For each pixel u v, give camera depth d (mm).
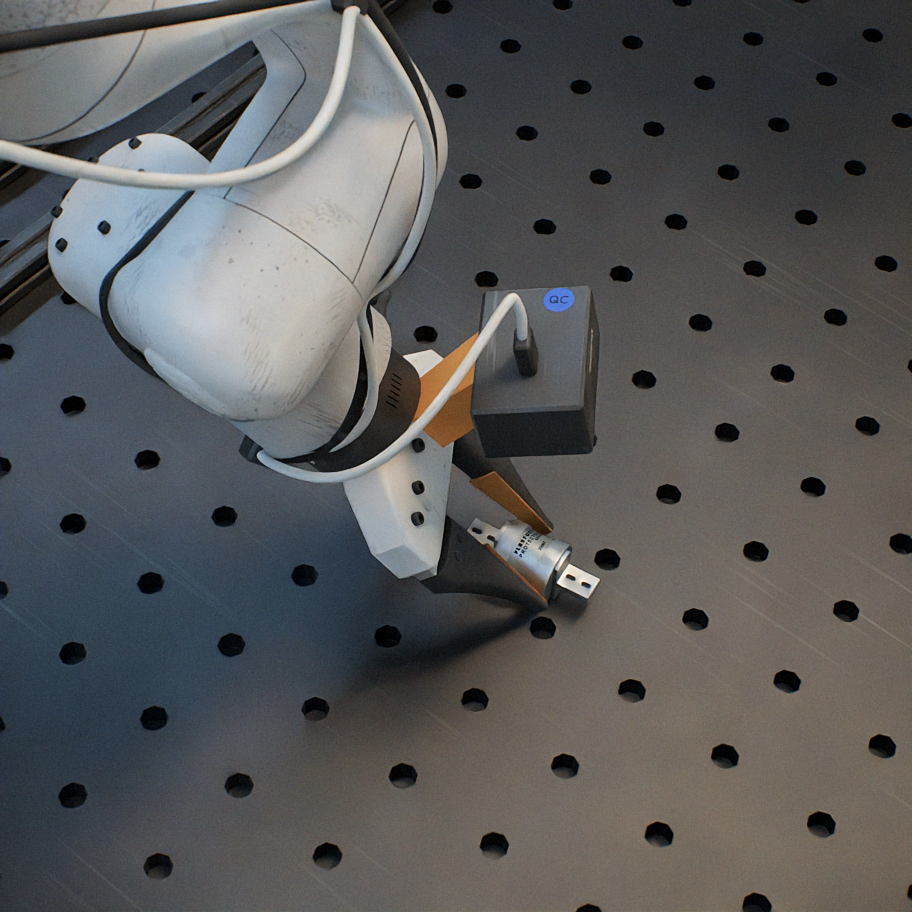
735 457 997
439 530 861
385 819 872
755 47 1178
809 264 1077
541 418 799
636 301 1056
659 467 992
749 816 880
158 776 881
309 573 955
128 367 1017
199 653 919
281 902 847
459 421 839
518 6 1192
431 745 895
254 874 855
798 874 864
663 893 856
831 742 903
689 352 1037
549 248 1077
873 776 894
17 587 936
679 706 911
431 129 690
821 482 991
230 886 851
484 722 903
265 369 692
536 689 914
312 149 701
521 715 906
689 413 1013
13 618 926
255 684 910
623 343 1039
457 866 860
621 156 1120
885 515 979
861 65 1172
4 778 877
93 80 576
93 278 748
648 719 907
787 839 874
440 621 934
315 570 949
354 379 810
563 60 1165
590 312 826
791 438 1006
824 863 867
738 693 916
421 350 1031
